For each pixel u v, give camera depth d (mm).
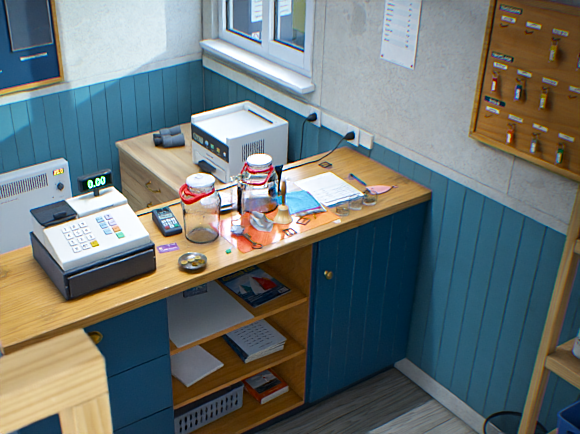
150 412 2998
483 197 3022
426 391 3677
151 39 4461
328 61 3639
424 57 3095
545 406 3042
